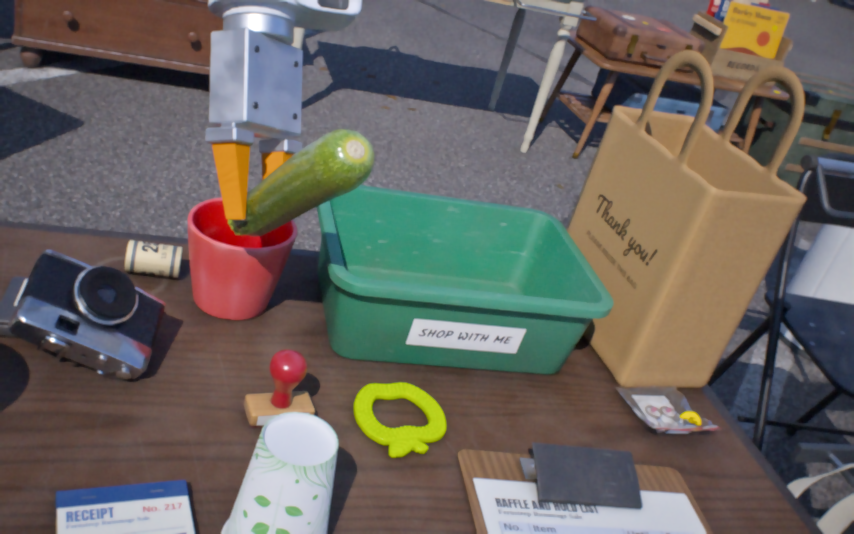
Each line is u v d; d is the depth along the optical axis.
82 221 2.312
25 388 0.701
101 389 0.721
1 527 0.582
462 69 4.519
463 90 4.197
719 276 0.859
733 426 0.904
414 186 3.049
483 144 3.599
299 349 0.836
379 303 0.799
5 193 2.340
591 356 0.956
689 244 0.824
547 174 3.475
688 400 0.926
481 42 5.132
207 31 3.169
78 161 2.601
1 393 0.689
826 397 2.127
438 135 3.561
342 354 0.837
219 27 3.171
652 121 0.985
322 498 0.574
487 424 0.806
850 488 2.104
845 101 3.895
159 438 0.688
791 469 2.113
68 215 2.321
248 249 0.792
